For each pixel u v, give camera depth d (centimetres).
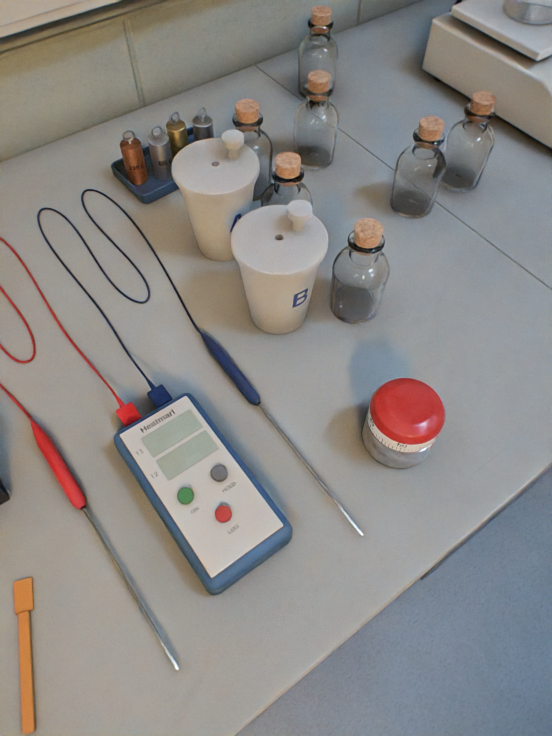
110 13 68.8
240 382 52.8
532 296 60.2
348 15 90.9
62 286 60.8
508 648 122.7
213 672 40.5
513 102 73.9
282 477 48.7
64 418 51.9
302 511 47.1
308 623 42.3
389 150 74.1
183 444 46.8
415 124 77.3
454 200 68.7
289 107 79.5
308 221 51.1
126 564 44.6
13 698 39.5
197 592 43.5
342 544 45.6
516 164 72.6
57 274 61.7
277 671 40.5
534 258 63.4
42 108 71.7
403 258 63.3
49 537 45.8
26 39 65.2
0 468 49.1
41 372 54.6
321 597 43.3
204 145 57.3
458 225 66.3
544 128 72.2
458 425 51.6
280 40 86.3
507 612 126.7
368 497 47.8
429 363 55.4
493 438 50.9
